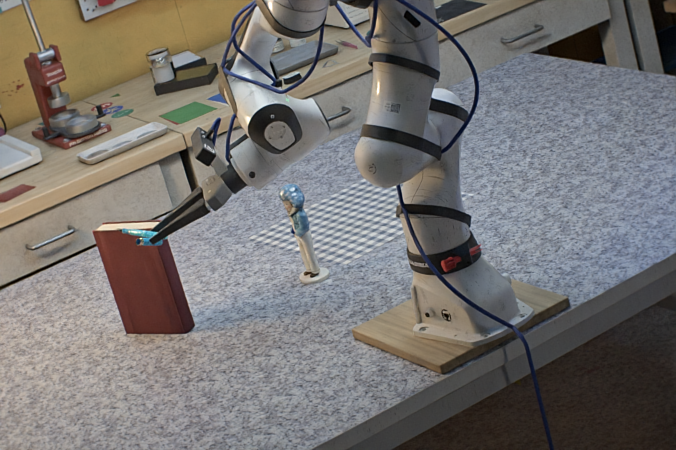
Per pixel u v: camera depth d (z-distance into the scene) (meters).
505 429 4.528
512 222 3.630
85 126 4.486
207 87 4.681
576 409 4.526
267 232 3.936
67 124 4.515
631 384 4.570
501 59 4.779
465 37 4.713
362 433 3.003
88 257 4.088
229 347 3.422
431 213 3.128
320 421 3.041
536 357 3.178
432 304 3.181
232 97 3.299
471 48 4.728
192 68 4.794
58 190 4.227
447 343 3.149
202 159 3.295
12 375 3.567
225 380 3.290
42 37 4.823
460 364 3.098
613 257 3.345
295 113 3.288
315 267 3.607
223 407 3.187
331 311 3.455
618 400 4.511
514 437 4.478
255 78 3.298
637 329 4.846
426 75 3.039
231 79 3.318
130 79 4.969
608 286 3.235
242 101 3.280
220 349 3.424
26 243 4.224
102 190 4.294
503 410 4.624
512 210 3.689
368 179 3.071
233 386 3.257
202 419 3.164
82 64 4.892
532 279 3.350
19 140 4.534
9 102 4.810
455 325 3.157
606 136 3.944
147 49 4.977
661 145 3.809
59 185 4.233
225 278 3.753
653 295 3.296
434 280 3.164
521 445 4.431
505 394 4.702
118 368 3.465
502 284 3.150
